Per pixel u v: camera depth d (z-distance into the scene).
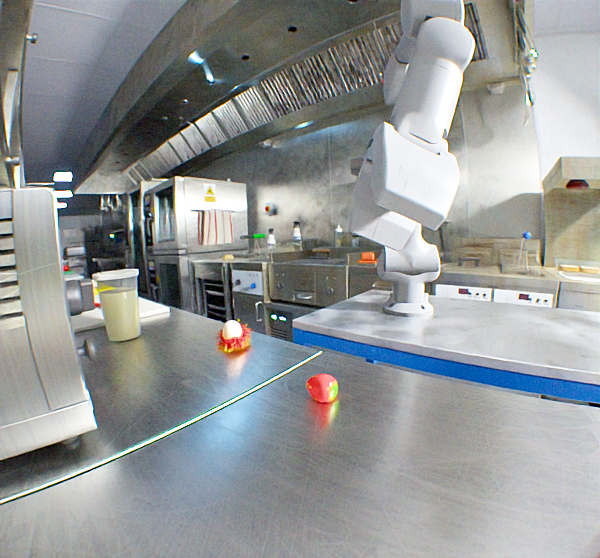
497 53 1.257
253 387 0.314
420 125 0.232
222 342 0.437
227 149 3.271
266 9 1.298
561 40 1.036
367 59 1.761
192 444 0.214
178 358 0.396
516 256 1.375
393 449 0.200
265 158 3.021
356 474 0.178
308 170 2.673
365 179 0.291
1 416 0.138
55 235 0.169
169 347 0.440
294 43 1.782
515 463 0.156
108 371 0.343
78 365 0.188
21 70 0.436
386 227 0.289
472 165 1.718
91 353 0.328
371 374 0.332
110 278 0.431
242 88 2.453
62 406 0.177
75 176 3.696
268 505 0.154
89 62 1.507
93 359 0.334
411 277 0.511
